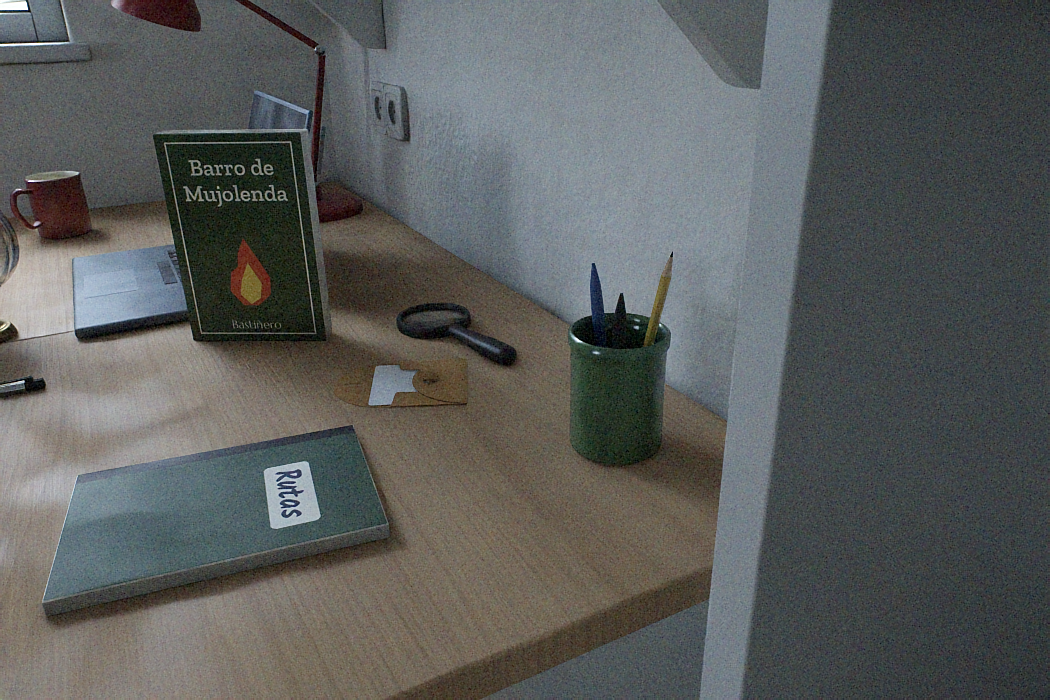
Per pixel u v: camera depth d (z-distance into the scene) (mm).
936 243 207
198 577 498
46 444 663
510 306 952
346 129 1562
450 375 769
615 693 520
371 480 583
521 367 790
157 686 423
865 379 213
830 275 191
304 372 788
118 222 1370
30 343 869
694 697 567
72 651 447
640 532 539
